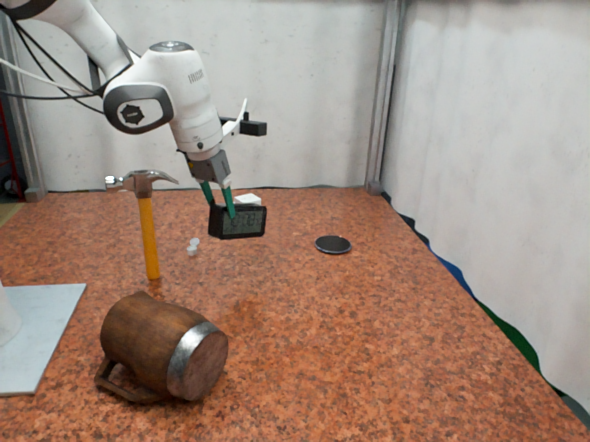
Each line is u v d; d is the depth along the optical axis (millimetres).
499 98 862
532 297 799
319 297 915
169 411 631
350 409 650
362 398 671
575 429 628
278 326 822
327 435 607
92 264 992
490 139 900
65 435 583
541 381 717
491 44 874
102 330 652
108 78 744
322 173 1537
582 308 648
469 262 981
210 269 997
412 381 708
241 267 1011
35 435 580
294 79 1359
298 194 1453
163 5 1210
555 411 659
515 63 796
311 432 610
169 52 657
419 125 1218
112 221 1202
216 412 634
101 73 1251
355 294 931
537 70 737
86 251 1044
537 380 718
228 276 973
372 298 920
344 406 655
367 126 1472
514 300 840
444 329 835
